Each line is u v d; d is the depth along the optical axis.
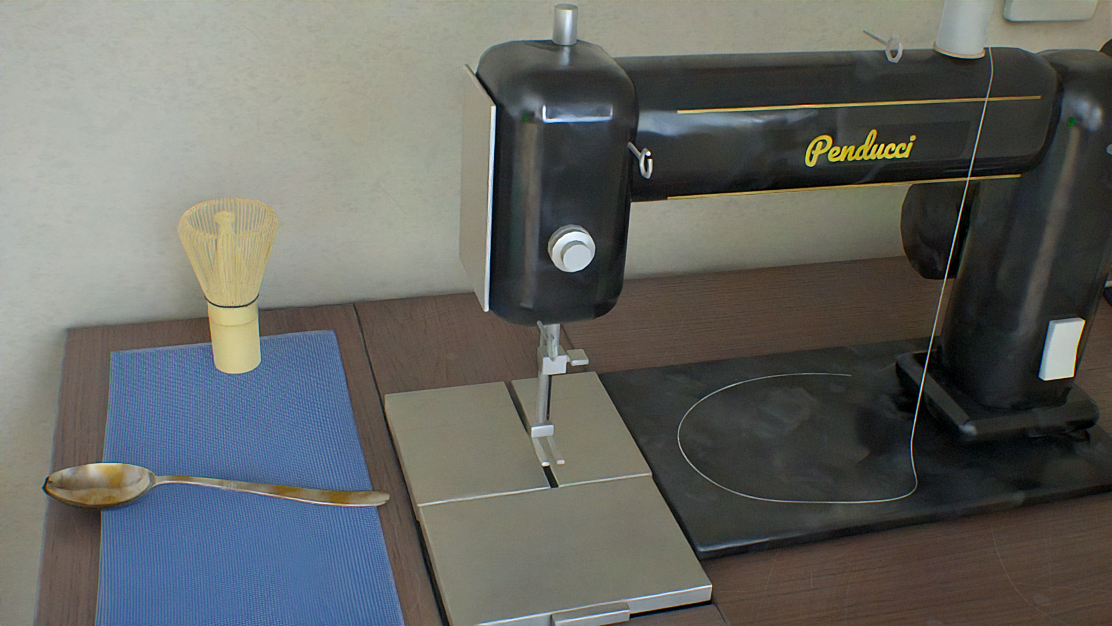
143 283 0.834
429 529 0.650
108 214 0.802
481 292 0.608
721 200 0.942
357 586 0.622
